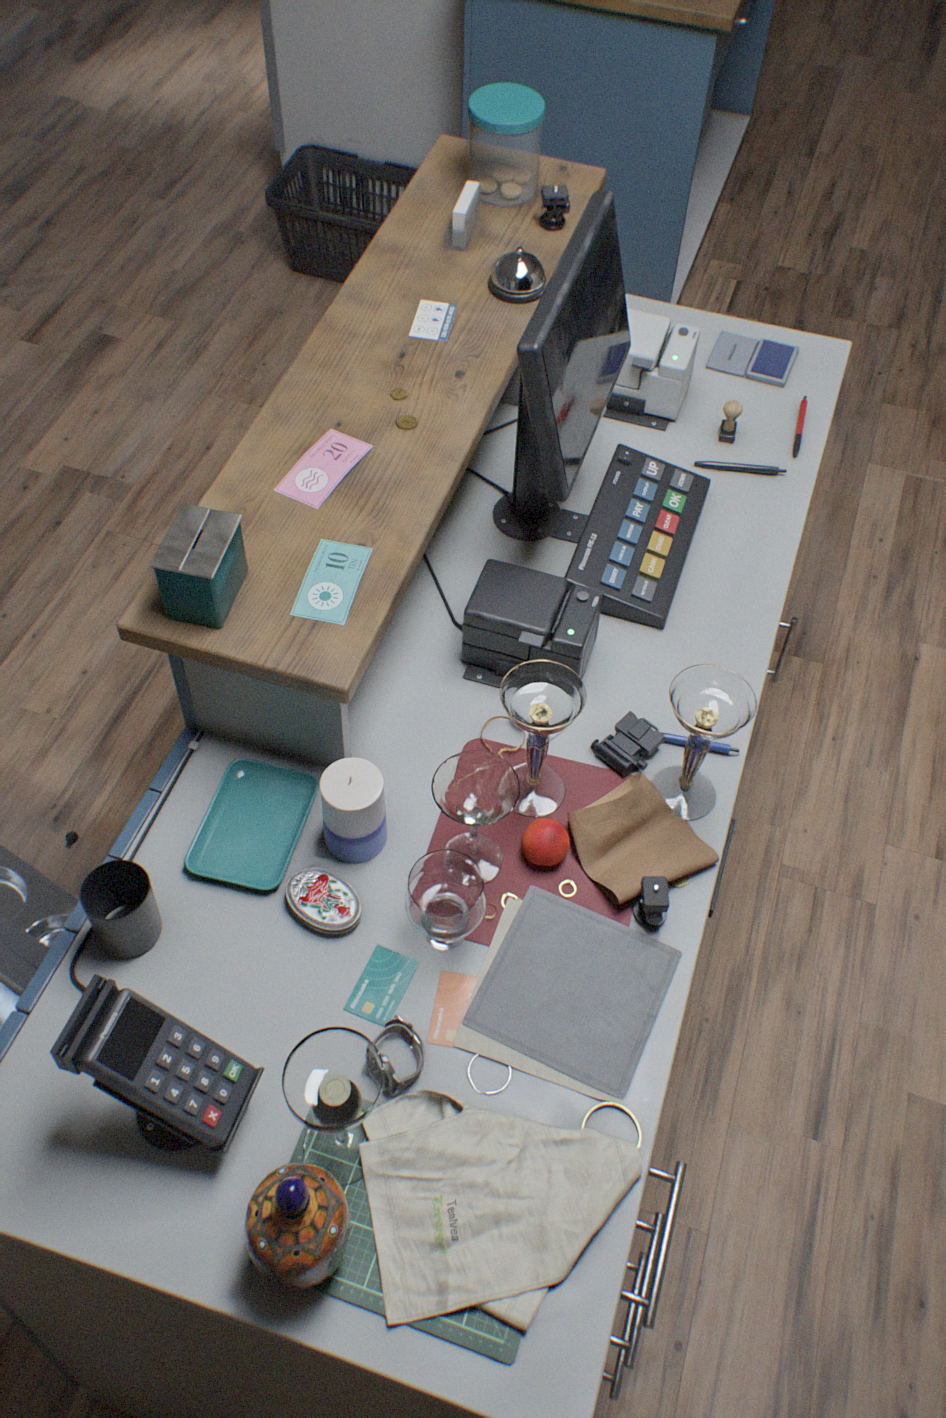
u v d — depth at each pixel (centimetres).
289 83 365.6
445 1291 125.4
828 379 213.5
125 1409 196.5
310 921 147.6
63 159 408.8
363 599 153.7
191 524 147.7
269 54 361.0
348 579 155.0
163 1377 163.6
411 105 358.4
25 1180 131.5
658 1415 201.8
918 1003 244.1
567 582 169.7
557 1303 125.9
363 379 178.7
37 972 144.9
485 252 197.9
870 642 298.6
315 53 356.7
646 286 343.4
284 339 360.0
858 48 467.6
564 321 155.0
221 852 154.4
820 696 288.3
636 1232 217.3
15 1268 140.1
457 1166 130.9
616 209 330.1
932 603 306.7
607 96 310.0
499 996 144.4
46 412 337.5
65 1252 127.5
